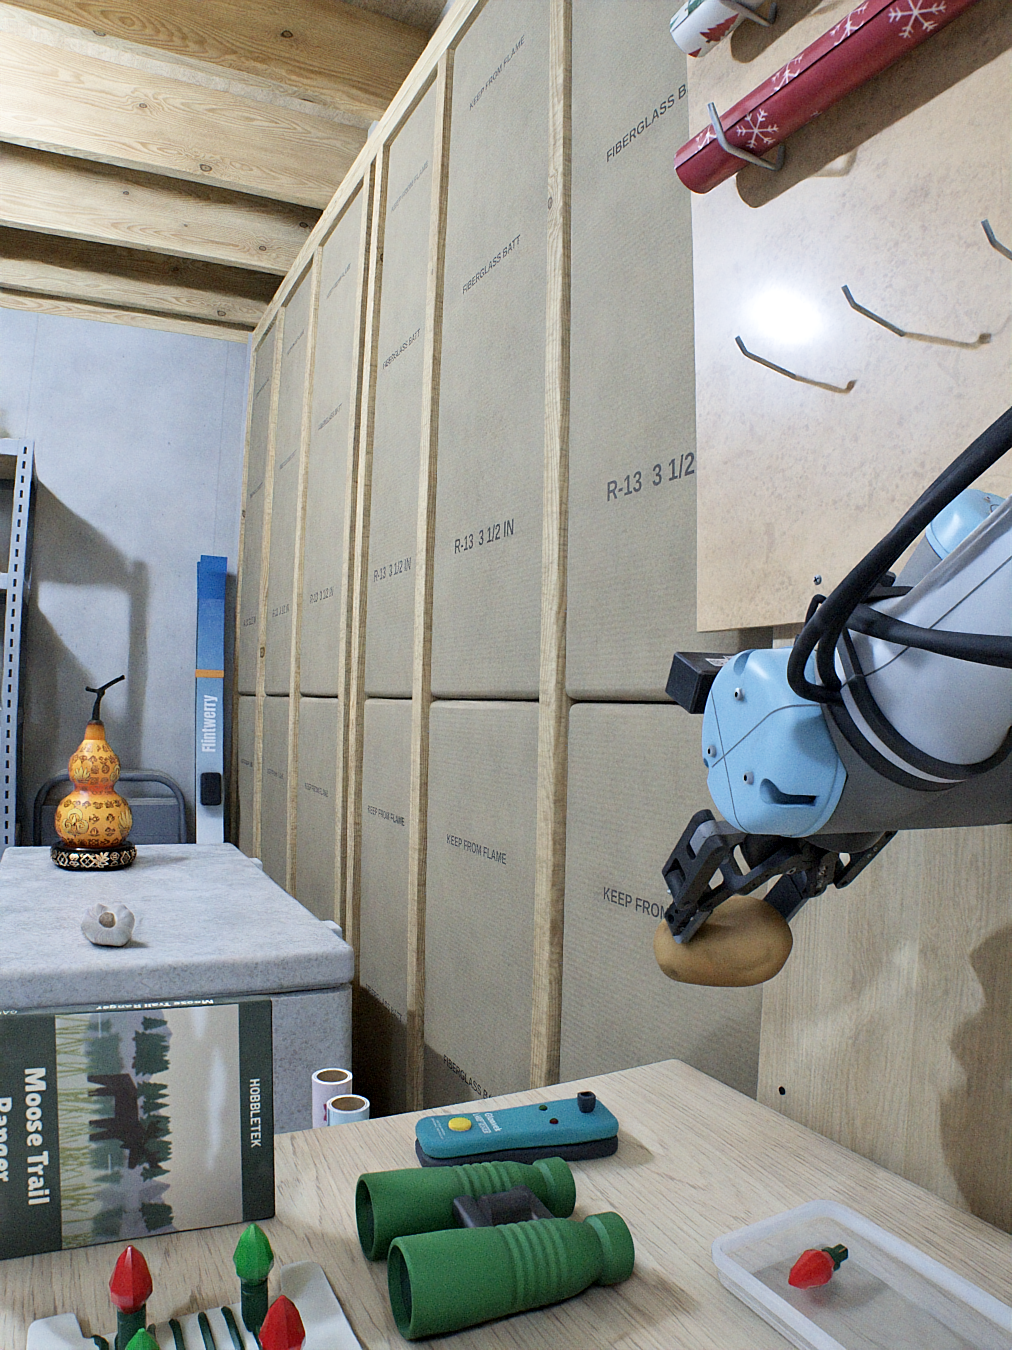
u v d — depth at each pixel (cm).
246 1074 47.9
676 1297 41.8
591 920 94.9
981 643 17.6
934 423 54.6
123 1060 45.2
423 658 138.0
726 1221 48.8
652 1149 58.1
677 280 84.5
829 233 62.7
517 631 112.5
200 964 109.9
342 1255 44.9
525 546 111.5
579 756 98.6
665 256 86.4
